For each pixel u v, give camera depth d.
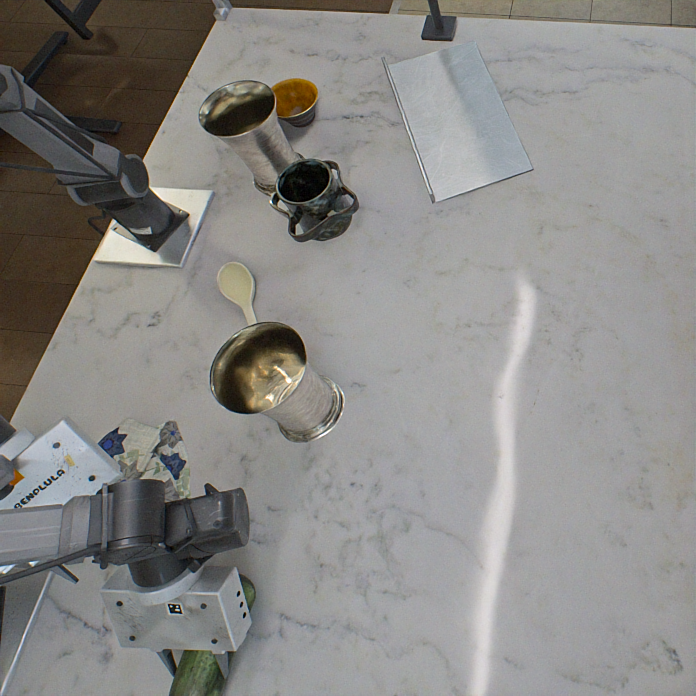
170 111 1.186
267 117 1.047
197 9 2.534
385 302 0.991
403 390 0.921
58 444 0.661
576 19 2.514
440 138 1.152
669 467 0.870
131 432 0.870
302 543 0.817
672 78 1.236
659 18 2.521
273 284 1.005
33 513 0.550
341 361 0.942
